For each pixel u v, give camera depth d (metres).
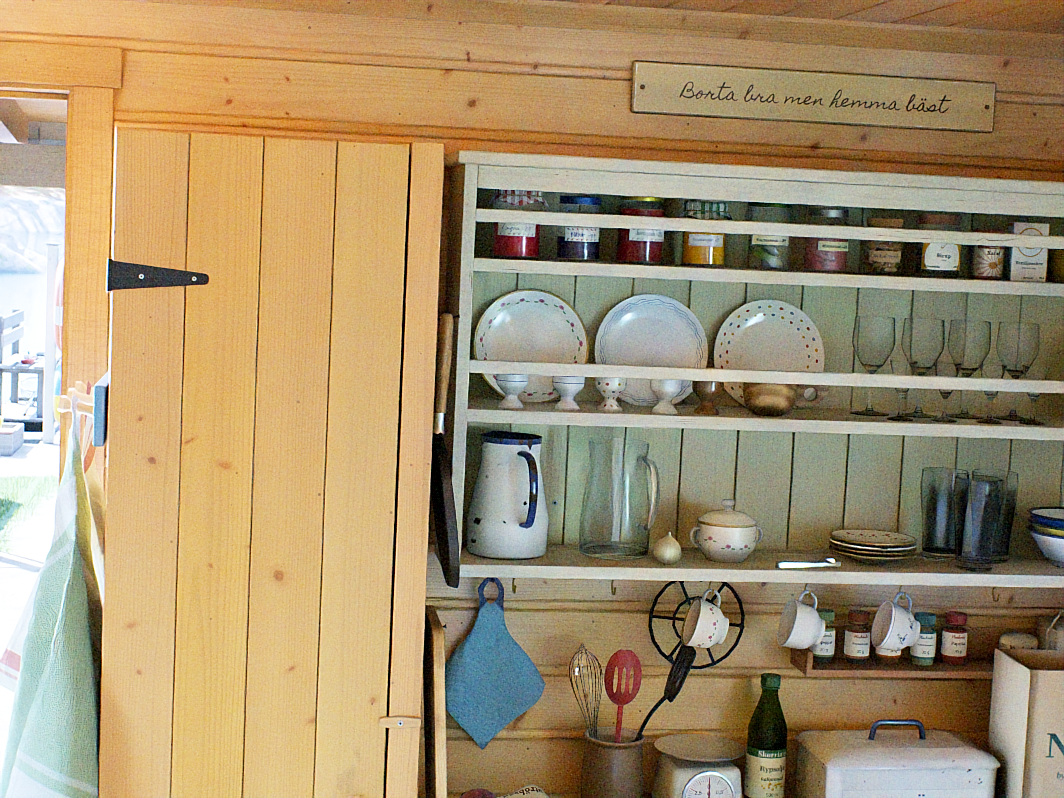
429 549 3.069
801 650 3.112
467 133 3.011
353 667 2.613
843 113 3.084
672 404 3.046
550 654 3.117
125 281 2.514
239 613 2.582
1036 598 3.235
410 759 2.639
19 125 5.341
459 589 3.083
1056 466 3.201
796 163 3.096
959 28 3.076
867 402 3.140
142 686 2.573
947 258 2.984
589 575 2.899
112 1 2.909
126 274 2.513
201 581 2.570
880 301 3.126
